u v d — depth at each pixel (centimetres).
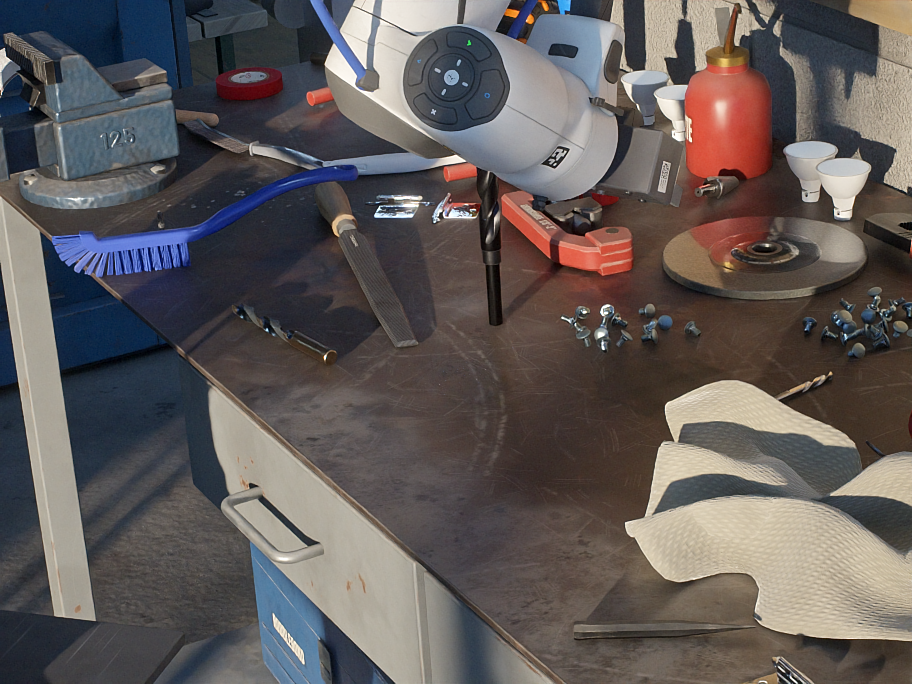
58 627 185.8
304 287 205.4
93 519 358.2
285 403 183.5
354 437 177.1
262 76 260.8
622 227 205.6
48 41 228.7
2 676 179.4
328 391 185.1
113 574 341.8
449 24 156.8
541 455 172.3
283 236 217.3
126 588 337.7
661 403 179.0
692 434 166.0
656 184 165.8
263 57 580.6
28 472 374.6
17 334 255.8
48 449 261.0
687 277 200.0
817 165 211.5
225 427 199.5
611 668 144.7
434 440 175.8
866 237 207.9
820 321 191.5
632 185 165.5
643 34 253.0
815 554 147.9
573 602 152.4
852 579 146.9
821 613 145.8
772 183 222.1
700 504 153.1
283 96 257.1
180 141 245.0
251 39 596.1
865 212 213.6
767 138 223.6
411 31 156.4
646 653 146.1
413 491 168.3
